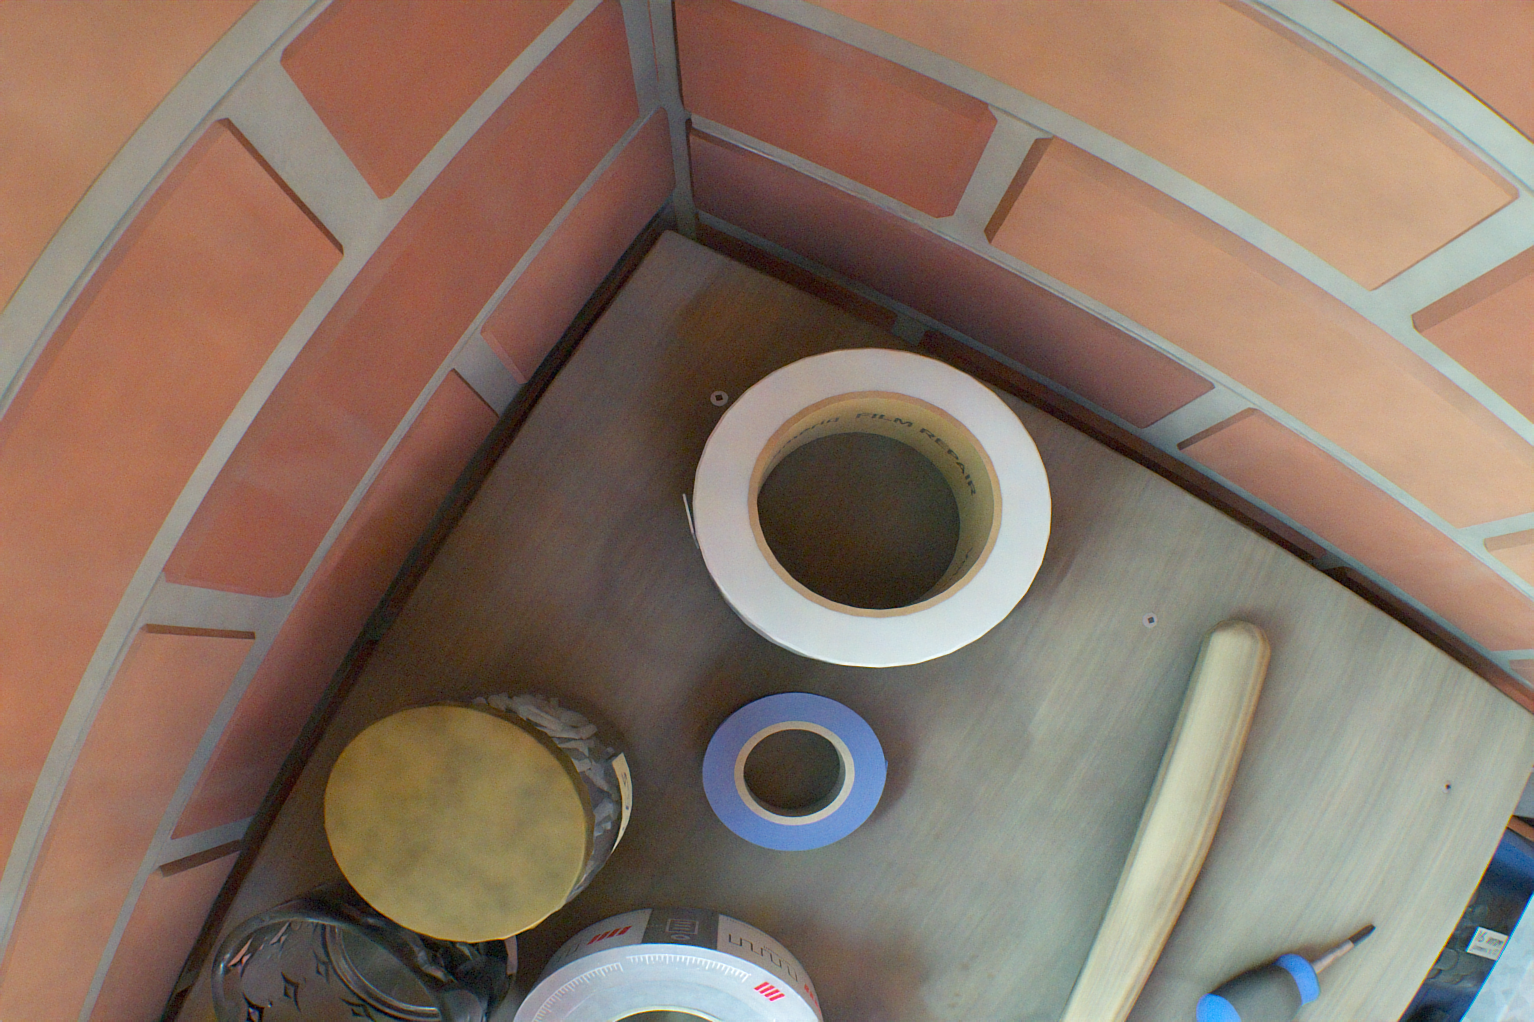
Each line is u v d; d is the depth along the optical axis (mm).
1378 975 321
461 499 391
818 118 277
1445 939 323
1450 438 242
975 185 278
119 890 253
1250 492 374
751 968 280
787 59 252
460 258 261
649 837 335
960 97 237
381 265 227
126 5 103
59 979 227
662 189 383
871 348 316
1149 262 260
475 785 233
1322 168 181
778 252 405
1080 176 239
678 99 319
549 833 231
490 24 198
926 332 408
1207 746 314
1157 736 342
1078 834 336
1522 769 338
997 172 265
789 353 367
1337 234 199
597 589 351
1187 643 349
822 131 284
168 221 146
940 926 329
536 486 357
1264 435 321
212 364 185
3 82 91
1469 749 340
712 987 279
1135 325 308
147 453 179
